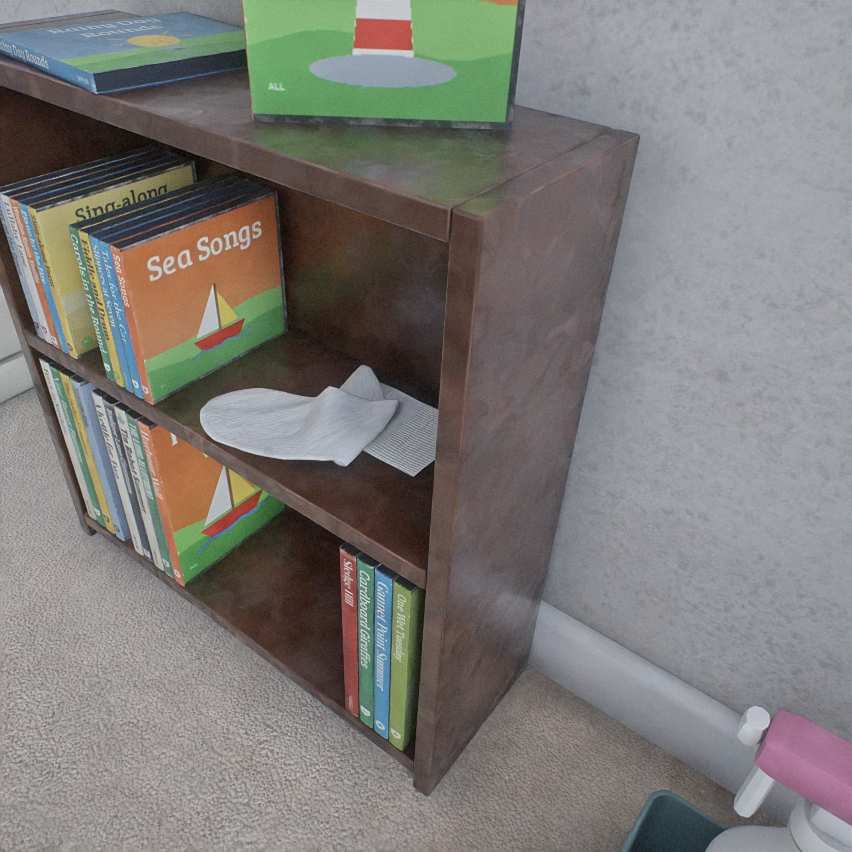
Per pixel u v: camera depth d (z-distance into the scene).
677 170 0.414
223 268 0.567
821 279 0.396
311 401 0.570
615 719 0.655
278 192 0.587
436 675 0.495
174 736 0.626
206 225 0.538
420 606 0.494
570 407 0.489
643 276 0.457
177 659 0.684
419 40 0.368
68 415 0.676
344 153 0.356
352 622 0.535
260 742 0.625
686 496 0.514
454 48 0.370
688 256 0.434
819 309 0.404
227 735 0.629
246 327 0.612
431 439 0.542
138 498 0.669
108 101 0.415
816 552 0.474
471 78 0.379
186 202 0.554
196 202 0.555
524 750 0.629
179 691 0.659
